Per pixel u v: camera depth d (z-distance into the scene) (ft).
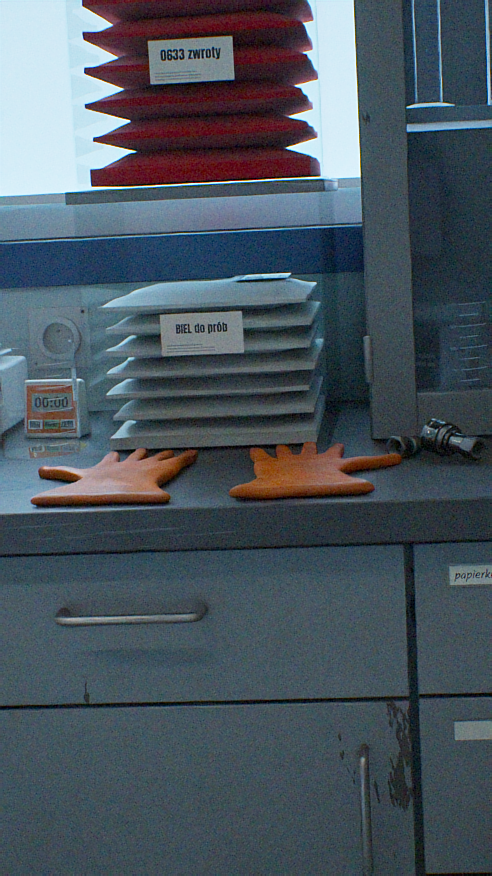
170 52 5.536
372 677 4.857
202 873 5.003
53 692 4.952
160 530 4.758
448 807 4.900
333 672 4.865
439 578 4.791
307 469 5.040
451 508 4.672
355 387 6.948
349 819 4.933
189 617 4.754
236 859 4.986
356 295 6.886
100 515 4.766
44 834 5.028
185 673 4.906
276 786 4.937
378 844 4.938
